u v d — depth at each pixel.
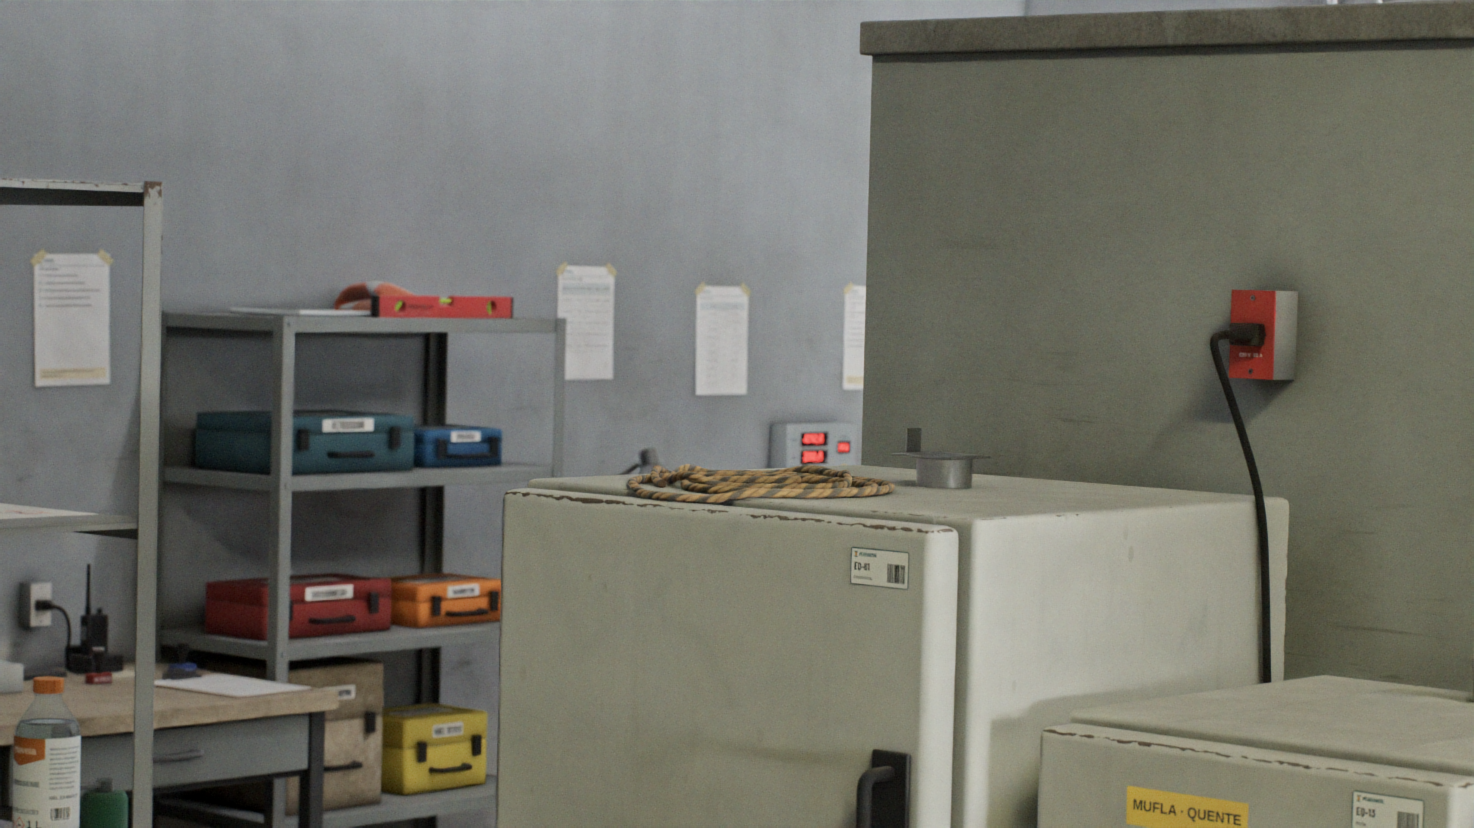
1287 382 3.627
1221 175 3.679
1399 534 3.539
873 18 9.784
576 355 8.935
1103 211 3.784
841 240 9.725
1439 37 3.486
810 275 9.631
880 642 3.181
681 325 9.238
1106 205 3.781
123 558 7.856
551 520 3.468
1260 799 2.986
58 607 7.586
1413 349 3.525
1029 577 3.230
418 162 8.486
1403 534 3.536
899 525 3.174
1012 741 3.222
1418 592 3.525
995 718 3.201
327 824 7.750
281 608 7.611
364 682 7.896
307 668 7.772
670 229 9.187
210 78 7.979
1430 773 2.912
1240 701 3.289
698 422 9.308
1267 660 3.524
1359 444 3.570
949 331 3.932
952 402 3.931
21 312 7.609
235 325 7.691
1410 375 3.528
